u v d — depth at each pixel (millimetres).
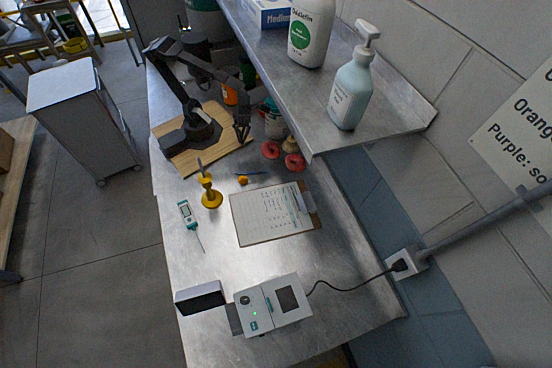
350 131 462
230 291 793
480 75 357
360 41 595
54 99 1309
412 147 550
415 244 609
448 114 435
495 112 350
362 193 821
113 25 4957
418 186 564
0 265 1426
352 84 382
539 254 336
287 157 1068
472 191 428
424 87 469
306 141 443
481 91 363
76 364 1317
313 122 470
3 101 2575
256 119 1212
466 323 505
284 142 1122
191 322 734
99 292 1555
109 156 1815
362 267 849
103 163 1833
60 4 2305
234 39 1301
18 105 2538
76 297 1525
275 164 1071
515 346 400
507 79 321
